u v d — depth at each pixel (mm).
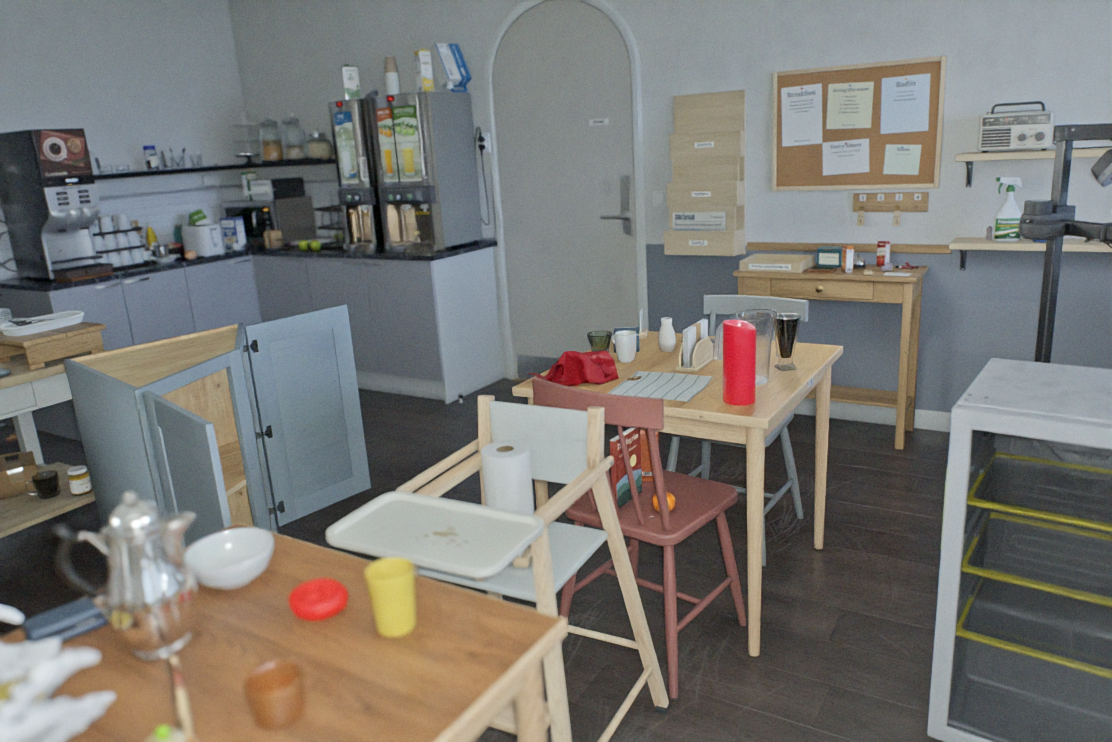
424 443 4206
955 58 3516
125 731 1086
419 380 4949
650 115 4309
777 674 2268
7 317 3355
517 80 4659
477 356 5032
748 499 2220
